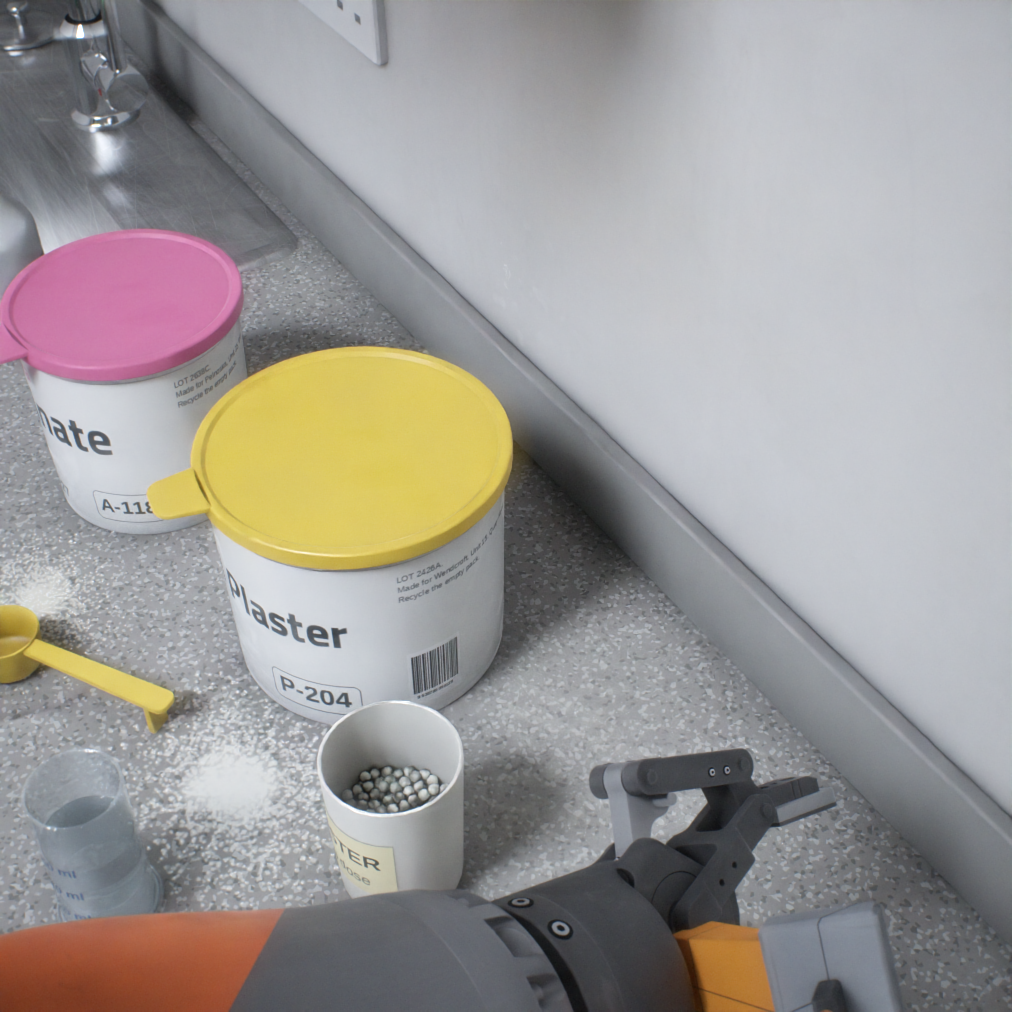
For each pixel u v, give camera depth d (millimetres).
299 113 1067
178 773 759
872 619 696
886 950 458
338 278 1064
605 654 810
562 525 882
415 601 721
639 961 481
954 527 621
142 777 757
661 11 660
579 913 486
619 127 723
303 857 722
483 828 732
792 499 716
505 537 876
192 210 1126
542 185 808
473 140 857
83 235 1214
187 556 869
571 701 788
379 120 956
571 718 780
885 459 644
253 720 782
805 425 684
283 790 750
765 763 757
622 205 747
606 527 871
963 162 541
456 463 730
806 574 730
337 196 1034
